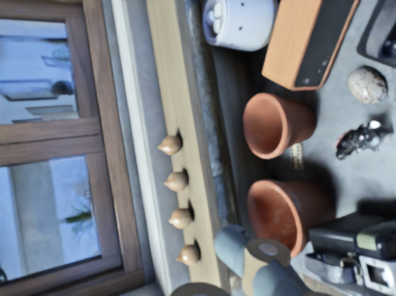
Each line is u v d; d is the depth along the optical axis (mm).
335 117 433
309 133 463
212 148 643
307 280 734
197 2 671
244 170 587
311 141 485
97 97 715
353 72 372
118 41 732
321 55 399
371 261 293
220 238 99
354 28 385
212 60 589
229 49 601
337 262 335
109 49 722
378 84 350
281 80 422
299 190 435
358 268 305
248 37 488
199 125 446
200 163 440
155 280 720
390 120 357
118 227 687
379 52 231
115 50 727
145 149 606
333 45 398
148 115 589
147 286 697
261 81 591
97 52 707
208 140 643
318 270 326
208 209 438
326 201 445
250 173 593
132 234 699
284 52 408
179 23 448
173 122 535
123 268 695
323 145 462
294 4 378
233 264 92
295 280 75
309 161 496
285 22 398
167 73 527
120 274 678
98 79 701
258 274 79
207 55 664
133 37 591
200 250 495
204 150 445
